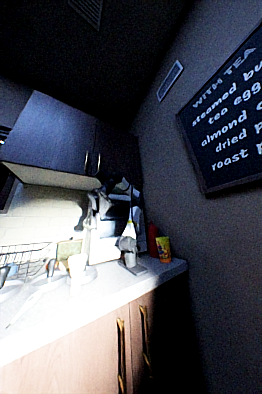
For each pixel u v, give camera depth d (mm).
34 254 623
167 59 825
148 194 855
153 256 583
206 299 405
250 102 340
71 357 227
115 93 1170
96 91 1139
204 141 471
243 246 334
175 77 699
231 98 391
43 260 573
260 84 322
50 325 206
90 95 1171
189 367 356
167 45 846
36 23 708
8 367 182
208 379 360
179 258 537
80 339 245
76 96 1169
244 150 344
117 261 531
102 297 274
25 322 204
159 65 923
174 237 582
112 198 697
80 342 243
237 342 312
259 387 263
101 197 412
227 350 329
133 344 297
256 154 317
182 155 599
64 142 675
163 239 524
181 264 465
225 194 396
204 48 537
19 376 184
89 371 233
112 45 834
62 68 942
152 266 462
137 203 618
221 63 428
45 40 782
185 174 568
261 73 322
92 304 254
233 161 368
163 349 334
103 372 244
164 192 696
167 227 637
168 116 741
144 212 874
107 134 923
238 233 349
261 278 290
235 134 370
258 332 280
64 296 284
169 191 658
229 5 443
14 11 656
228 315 341
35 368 197
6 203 641
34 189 739
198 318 419
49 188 794
